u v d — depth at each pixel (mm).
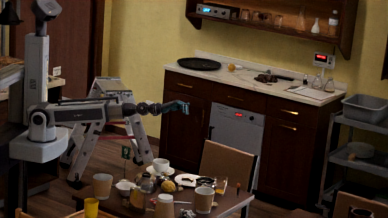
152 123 7092
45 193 5889
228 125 6061
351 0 5643
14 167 4410
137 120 6027
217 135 6138
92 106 4046
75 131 6317
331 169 6110
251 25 6043
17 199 4462
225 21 6163
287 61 6208
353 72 5919
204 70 6201
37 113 4034
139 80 7073
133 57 7056
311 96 5699
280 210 5946
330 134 5561
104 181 3957
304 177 5785
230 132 6064
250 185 4560
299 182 5826
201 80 6114
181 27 6701
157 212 3816
